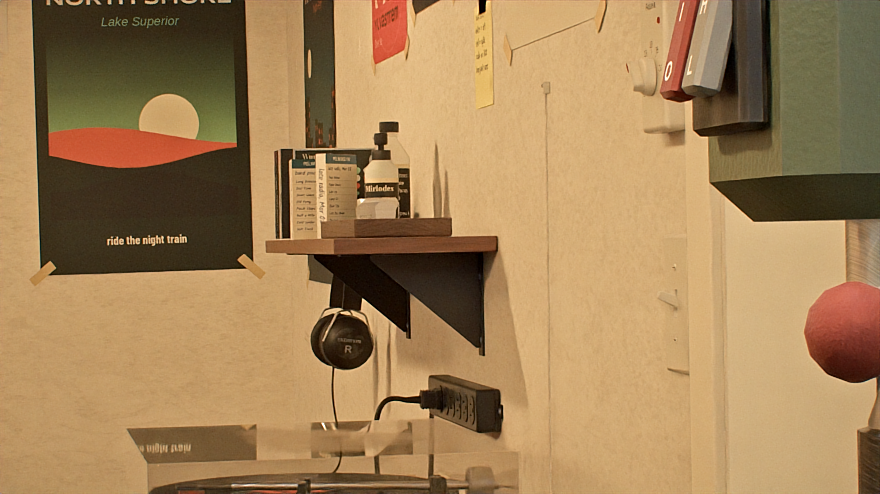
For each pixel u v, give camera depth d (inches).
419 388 124.32
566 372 90.93
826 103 23.97
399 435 131.14
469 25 108.95
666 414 77.01
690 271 72.48
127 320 178.86
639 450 80.45
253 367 180.57
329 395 160.36
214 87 180.08
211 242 179.96
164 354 179.34
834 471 70.82
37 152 177.68
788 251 70.61
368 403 142.54
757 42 24.59
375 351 139.37
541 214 94.75
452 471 115.27
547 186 92.92
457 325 106.92
